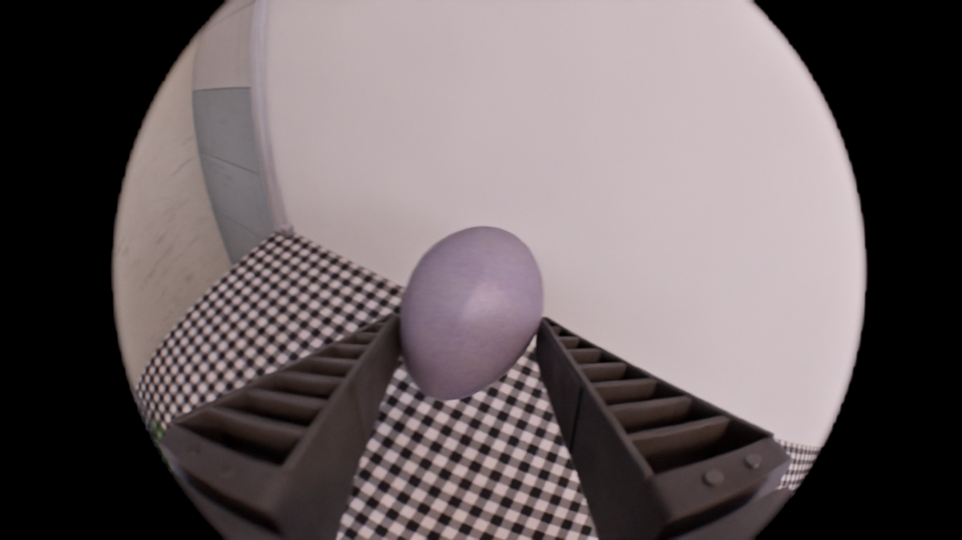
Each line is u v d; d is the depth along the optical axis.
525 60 0.277
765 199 0.246
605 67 0.252
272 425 0.063
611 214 0.333
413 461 0.362
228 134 0.691
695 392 0.416
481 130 0.338
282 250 0.567
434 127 0.358
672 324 0.373
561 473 0.369
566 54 0.259
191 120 0.727
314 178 0.490
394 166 0.412
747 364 0.351
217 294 0.475
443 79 0.319
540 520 0.325
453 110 0.337
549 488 0.355
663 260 0.334
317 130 0.429
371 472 0.343
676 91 0.236
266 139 0.477
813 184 0.206
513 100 0.306
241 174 0.761
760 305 0.303
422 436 0.386
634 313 0.388
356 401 0.093
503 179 0.362
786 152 0.210
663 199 0.299
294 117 0.433
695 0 0.174
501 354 0.139
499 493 0.346
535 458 0.381
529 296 0.141
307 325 0.470
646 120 0.264
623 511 0.058
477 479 0.356
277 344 0.438
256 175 0.731
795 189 0.222
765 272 0.282
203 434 0.058
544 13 0.242
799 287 0.266
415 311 0.139
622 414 0.081
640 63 0.236
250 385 0.077
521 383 0.454
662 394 0.092
